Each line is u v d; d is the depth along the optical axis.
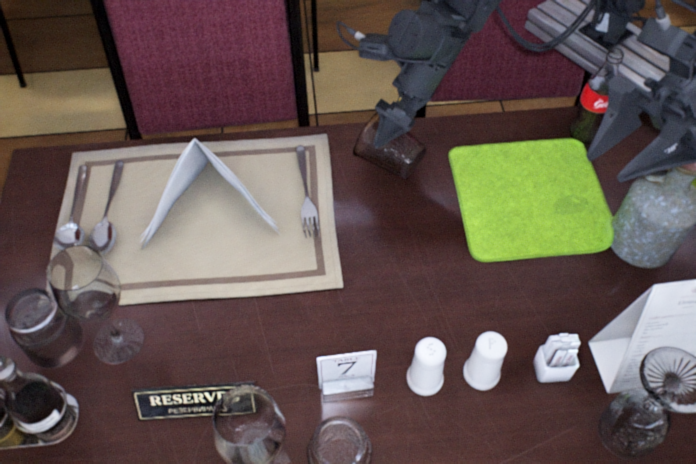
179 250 1.015
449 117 1.176
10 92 2.309
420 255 1.010
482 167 1.106
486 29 1.415
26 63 2.394
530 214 1.050
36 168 1.115
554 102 2.262
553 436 0.851
